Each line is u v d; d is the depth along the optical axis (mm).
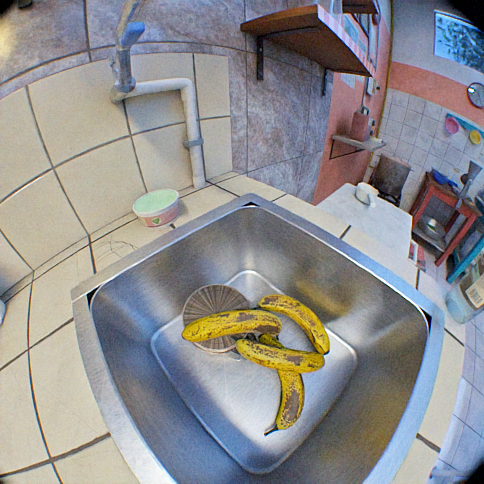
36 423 64
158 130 284
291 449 167
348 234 267
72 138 187
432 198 1318
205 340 273
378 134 1508
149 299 281
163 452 90
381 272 204
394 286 185
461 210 829
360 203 592
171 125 294
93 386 115
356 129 697
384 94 1168
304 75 433
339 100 653
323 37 210
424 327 140
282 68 370
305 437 177
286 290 375
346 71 415
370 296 219
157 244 261
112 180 277
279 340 312
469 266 880
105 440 80
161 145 306
